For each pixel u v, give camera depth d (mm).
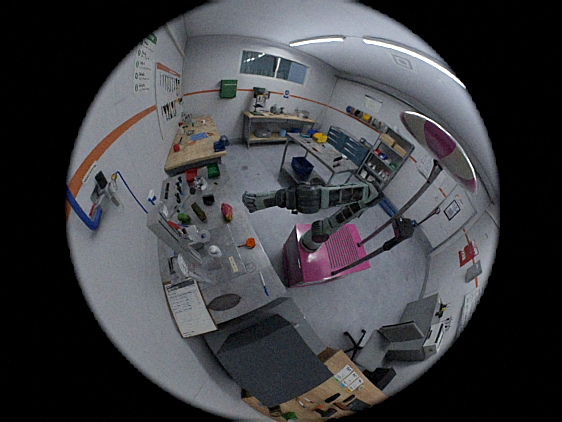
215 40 783
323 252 1024
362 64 1290
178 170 1050
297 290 1309
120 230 230
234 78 1834
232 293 514
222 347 271
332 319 1105
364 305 1235
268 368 211
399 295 1321
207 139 1341
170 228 324
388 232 2248
